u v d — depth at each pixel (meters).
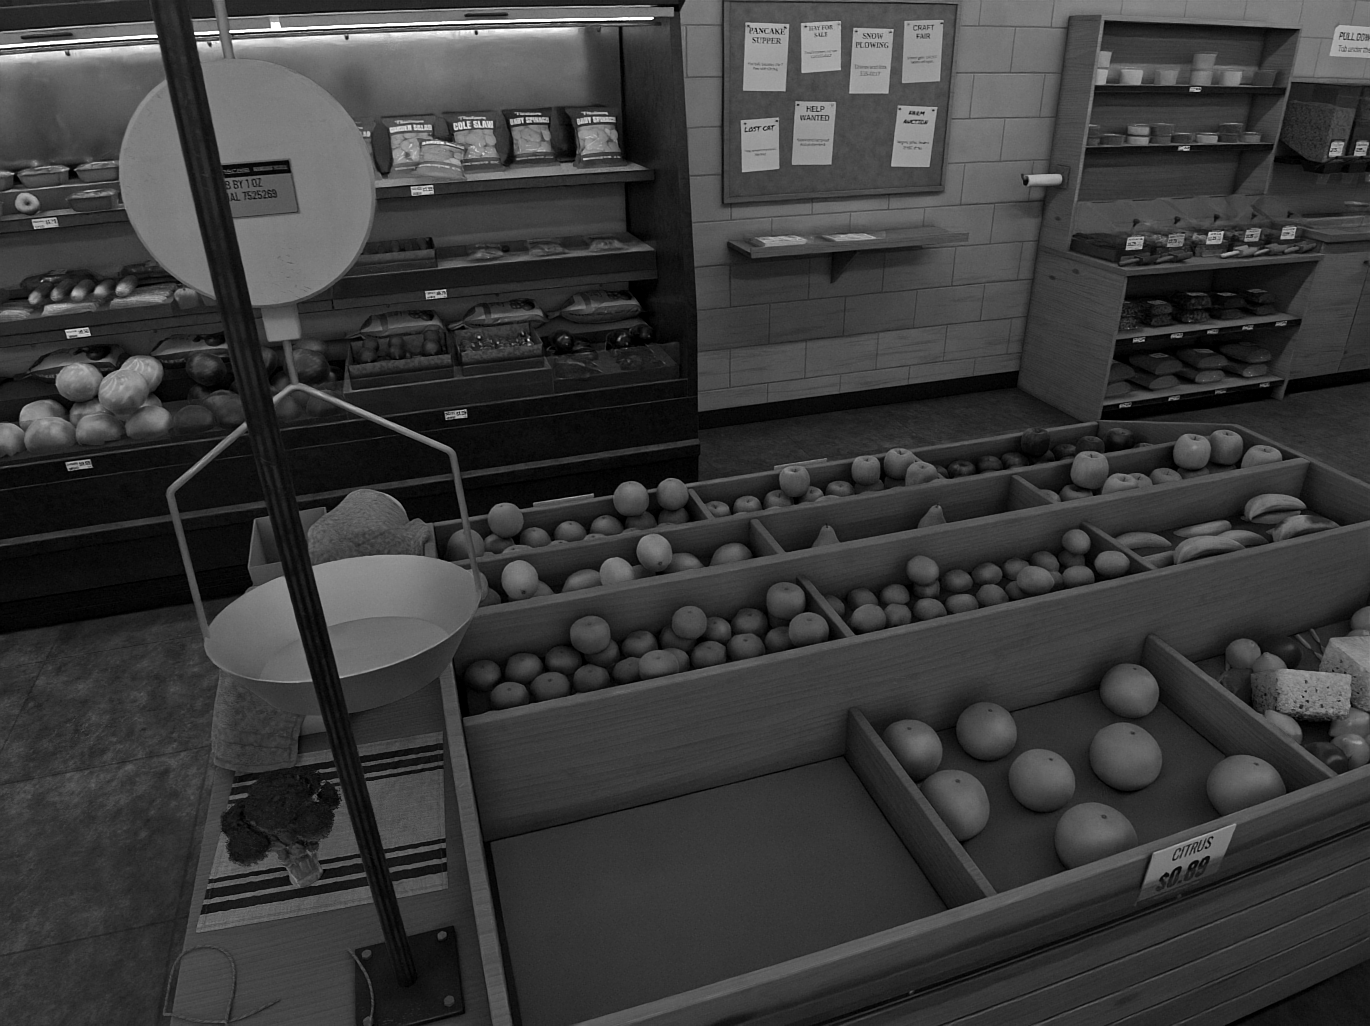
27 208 2.808
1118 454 1.923
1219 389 4.585
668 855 1.264
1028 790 1.286
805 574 1.520
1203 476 1.748
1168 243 4.225
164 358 3.278
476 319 3.583
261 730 1.349
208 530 3.024
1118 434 2.229
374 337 3.483
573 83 3.493
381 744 1.383
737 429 4.496
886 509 1.790
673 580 1.444
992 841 1.270
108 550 2.947
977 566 1.605
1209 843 1.138
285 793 1.085
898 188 4.225
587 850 1.274
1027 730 1.477
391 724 1.426
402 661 0.968
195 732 2.539
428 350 3.148
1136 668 1.484
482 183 3.149
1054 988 1.289
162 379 3.247
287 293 0.854
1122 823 1.171
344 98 3.273
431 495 3.219
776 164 4.005
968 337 4.742
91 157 3.100
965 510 1.856
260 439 0.691
